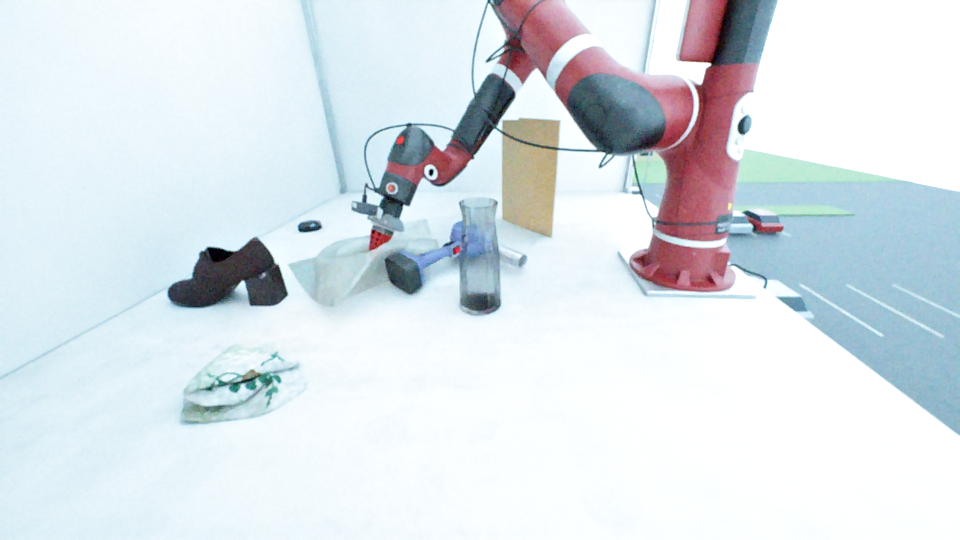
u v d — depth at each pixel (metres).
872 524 0.313
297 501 0.341
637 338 0.560
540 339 0.563
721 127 0.592
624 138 0.556
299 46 1.196
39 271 0.545
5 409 0.452
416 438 0.402
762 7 0.518
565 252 0.879
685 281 0.676
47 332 0.555
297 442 0.400
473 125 0.865
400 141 0.763
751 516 0.321
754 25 0.528
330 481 0.358
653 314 0.621
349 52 1.283
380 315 0.635
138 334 0.596
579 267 0.800
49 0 0.552
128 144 0.668
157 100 0.721
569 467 0.367
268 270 0.650
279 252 0.914
